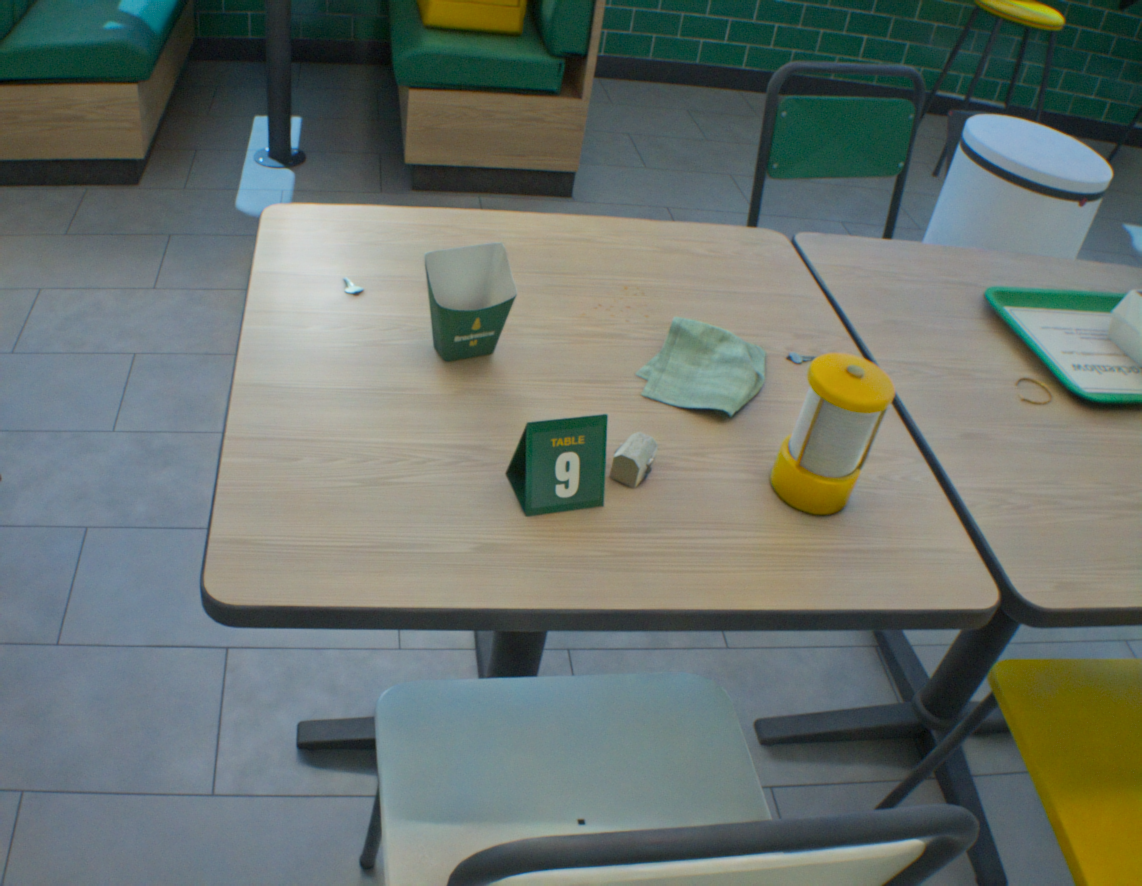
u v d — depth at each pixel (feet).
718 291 4.332
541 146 9.943
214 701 5.621
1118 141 12.802
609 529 3.198
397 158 10.868
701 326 3.883
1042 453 3.672
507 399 3.652
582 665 5.976
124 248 9.137
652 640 6.148
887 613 3.020
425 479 3.311
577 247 4.519
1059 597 3.107
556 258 4.430
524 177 10.259
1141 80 13.208
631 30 12.826
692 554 3.141
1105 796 3.680
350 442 3.422
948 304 4.450
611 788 3.645
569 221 4.701
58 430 7.212
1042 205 6.590
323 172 10.503
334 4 12.448
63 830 4.973
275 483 3.251
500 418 3.569
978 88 13.385
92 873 4.819
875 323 4.256
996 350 4.194
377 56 12.954
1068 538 3.323
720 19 12.734
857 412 3.020
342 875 4.921
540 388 3.714
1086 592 3.132
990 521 3.357
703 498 3.335
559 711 3.871
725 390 3.668
